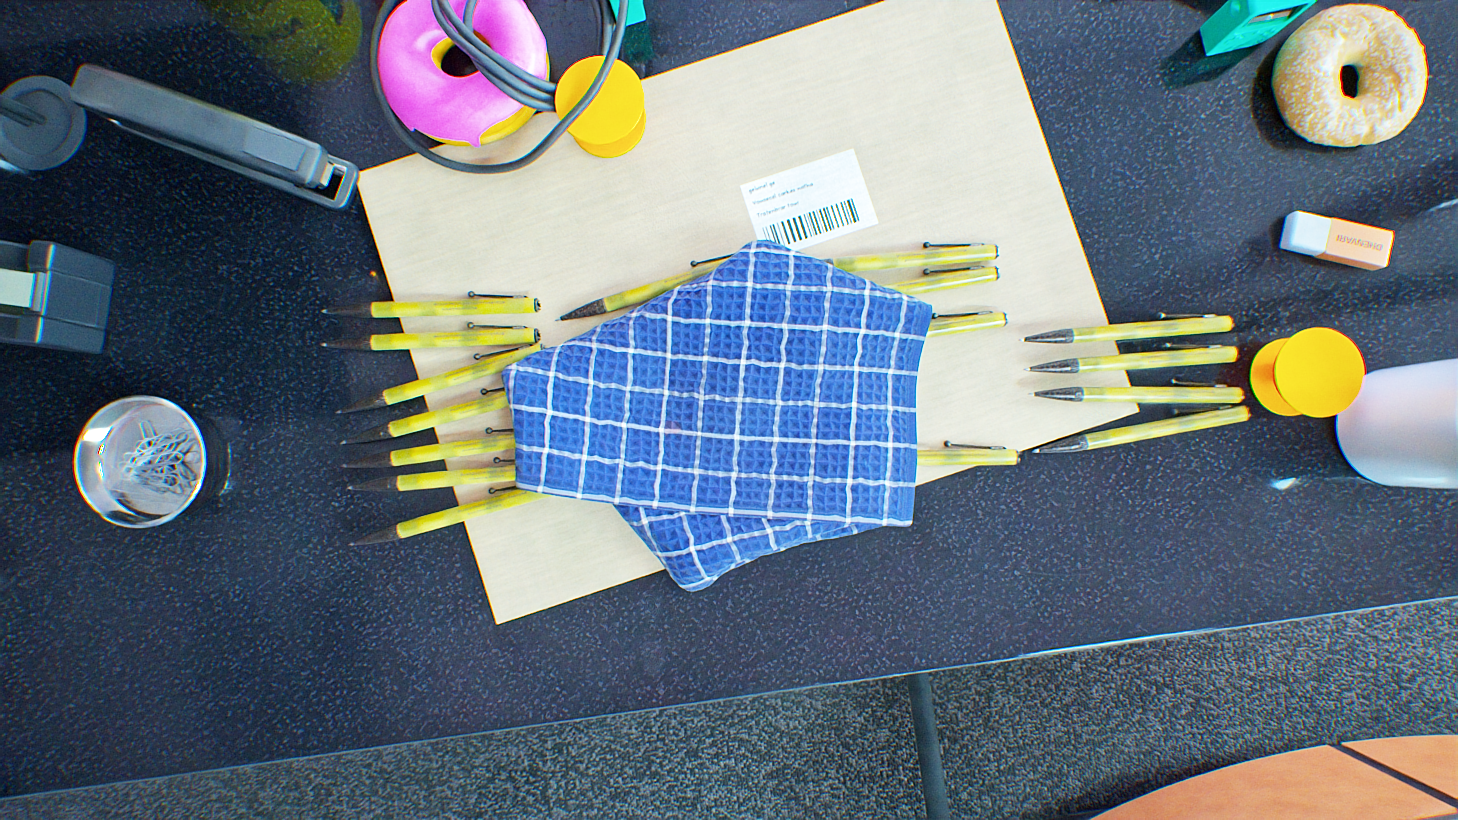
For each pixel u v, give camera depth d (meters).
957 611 0.531
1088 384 0.532
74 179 0.543
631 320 0.515
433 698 0.530
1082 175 0.542
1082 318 0.534
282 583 0.533
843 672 0.530
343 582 0.533
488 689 0.531
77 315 0.513
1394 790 1.158
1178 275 0.539
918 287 0.526
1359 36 0.519
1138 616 0.531
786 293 0.505
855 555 0.533
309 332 0.539
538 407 0.507
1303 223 0.528
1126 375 0.533
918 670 0.531
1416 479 0.491
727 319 0.509
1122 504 0.534
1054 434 0.531
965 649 0.531
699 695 0.530
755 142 0.539
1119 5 0.546
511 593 0.529
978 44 0.541
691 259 0.536
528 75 0.500
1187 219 0.540
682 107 0.540
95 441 0.524
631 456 0.522
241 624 0.532
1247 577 0.532
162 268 0.541
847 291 0.506
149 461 0.532
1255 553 0.532
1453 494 0.533
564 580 0.529
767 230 0.537
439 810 1.424
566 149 0.539
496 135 0.524
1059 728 1.426
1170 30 0.545
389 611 0.532
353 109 0.545
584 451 0.514
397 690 0.531
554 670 0.531
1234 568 0.532
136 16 0.547
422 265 0.536
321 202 0.533
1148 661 1.430
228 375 0.538
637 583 0.533
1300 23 0.545
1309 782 1.224
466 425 0.533
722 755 1.426
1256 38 0.533
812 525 0.510
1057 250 0.536
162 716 0.530
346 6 0.547
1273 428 0.535
